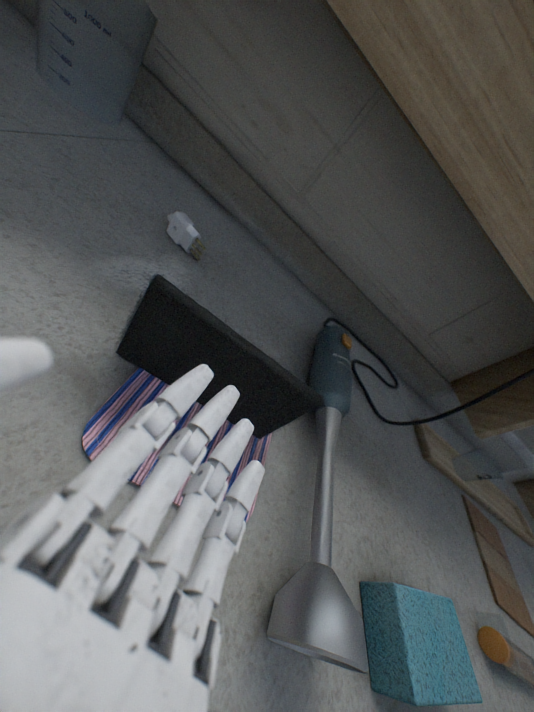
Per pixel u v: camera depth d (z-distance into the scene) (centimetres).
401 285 56.1
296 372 37.4
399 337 61.7
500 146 26.3
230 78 41.5
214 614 16.4
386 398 54.7
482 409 57.8
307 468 28.6
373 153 43.3
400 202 46.8
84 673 5.2
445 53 23.4
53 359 18.1
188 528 9.5
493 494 65.7
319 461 25.8
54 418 16.4
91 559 6.6
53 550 6.2
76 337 19.9
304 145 44.7
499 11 21.4
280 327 41.4
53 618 5.2
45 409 16.4
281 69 39.6
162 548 8.8
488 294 53.3
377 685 20.0
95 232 26.8
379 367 62.3
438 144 27.2
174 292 16.3
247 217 52.2
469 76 23.9
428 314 58.8
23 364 5.1
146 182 38.3
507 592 42.8
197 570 9.7
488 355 61.8
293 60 38.7
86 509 7.1
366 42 24.0
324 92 40.1
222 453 12.1
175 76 42.8
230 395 13.5
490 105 24.7
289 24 36.6
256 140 45.8
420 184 44.5
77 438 16.6
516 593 44.7
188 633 7.9
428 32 22.9
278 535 22.1
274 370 18.9
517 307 53.5
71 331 19.9
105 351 20.8
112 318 22.8
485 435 55.0
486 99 24.5
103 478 7.7
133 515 8.2
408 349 63.2
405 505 37.5
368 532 29.5
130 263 27.7
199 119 45.7
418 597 23.6
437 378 66.7
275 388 20.1
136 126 46.0
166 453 10.4
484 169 27.6
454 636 23.9
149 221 33.8
